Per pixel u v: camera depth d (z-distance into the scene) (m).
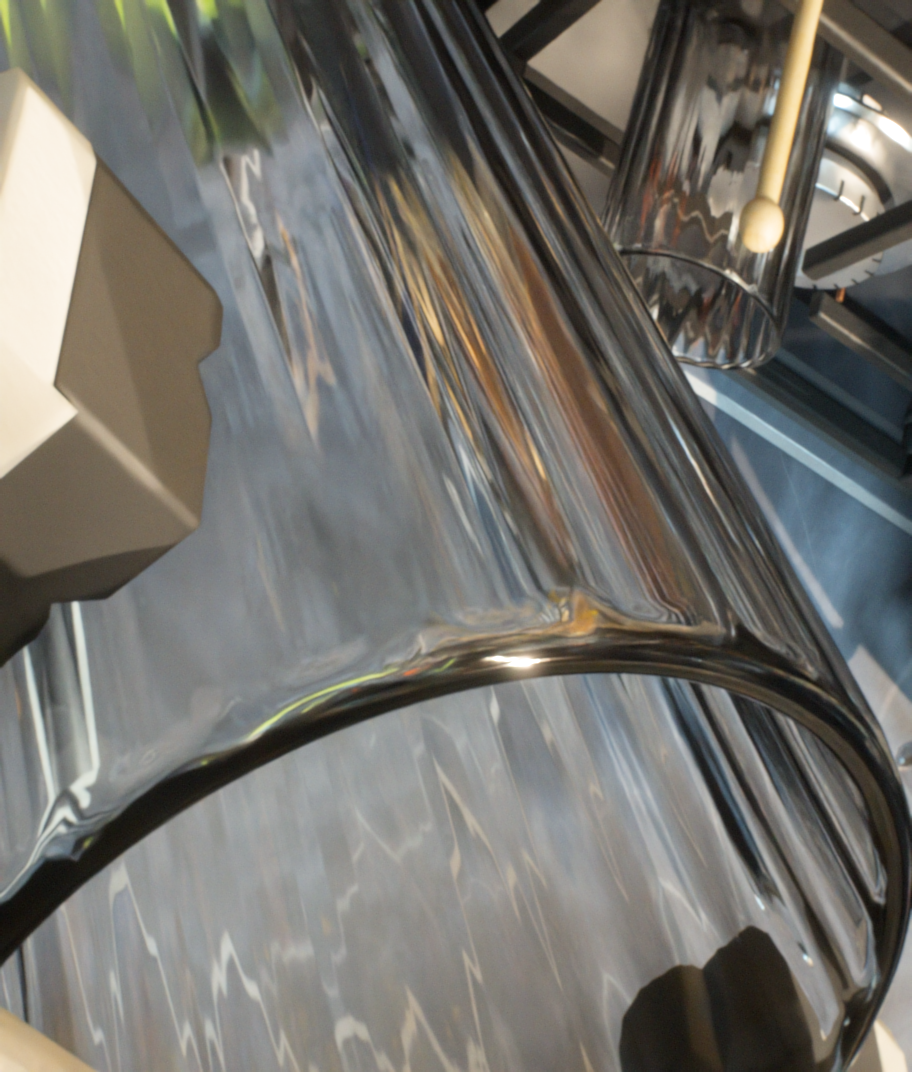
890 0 0.536
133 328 0.080
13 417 0.069
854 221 0.616
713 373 0.808
